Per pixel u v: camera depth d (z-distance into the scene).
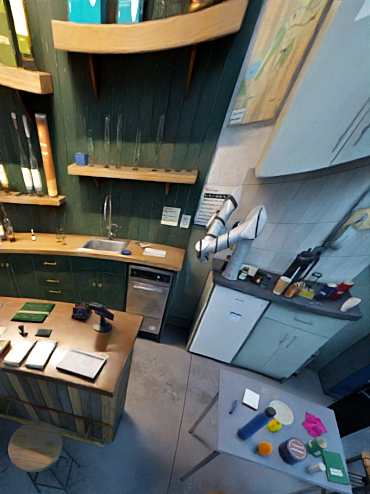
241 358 2.144
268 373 2.211
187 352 2.368
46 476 1.737
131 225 1.714
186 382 2.166
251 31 1.095
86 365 0.949
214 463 1.786
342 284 1.400
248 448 1.030
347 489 0.927
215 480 1.722
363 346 1.813
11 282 2.169
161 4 1.112
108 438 1.788
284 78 1.128
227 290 1.578
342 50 0.982
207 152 1.273
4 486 1.699
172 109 1.220
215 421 1.966
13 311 1.188
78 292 2.106
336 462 0.982
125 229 1.759
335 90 1.017
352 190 1.284
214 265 1.656
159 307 1.997
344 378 1.916
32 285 2.160
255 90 1.149
